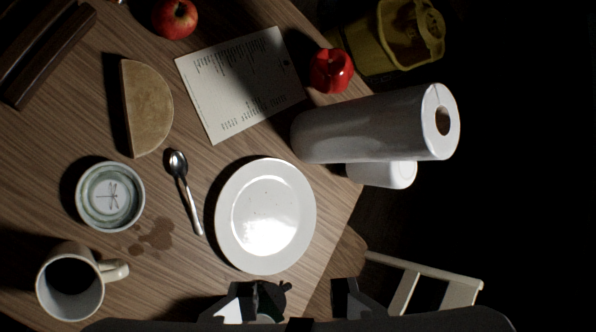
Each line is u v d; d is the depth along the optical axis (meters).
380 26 1.260
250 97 0.559
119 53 0.433
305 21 0.633
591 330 1.353
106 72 0.423
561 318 1.525
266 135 0.581
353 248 1.116
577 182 1.867
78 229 0.400
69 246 0.356
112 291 0.424
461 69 2.513
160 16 0.420
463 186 2.482
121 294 0.432
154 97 0.440
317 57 0.569
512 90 2.686
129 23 0.439
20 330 0.843
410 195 2.051
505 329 0.123
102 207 0.414
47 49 0.338
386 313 0.154
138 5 0.445
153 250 0.464
